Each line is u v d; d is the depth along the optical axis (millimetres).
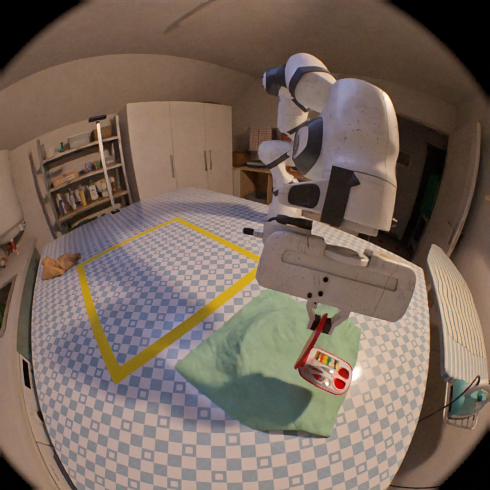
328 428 209
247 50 1043
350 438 185
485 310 283
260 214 953
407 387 227
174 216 960
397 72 581
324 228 831
